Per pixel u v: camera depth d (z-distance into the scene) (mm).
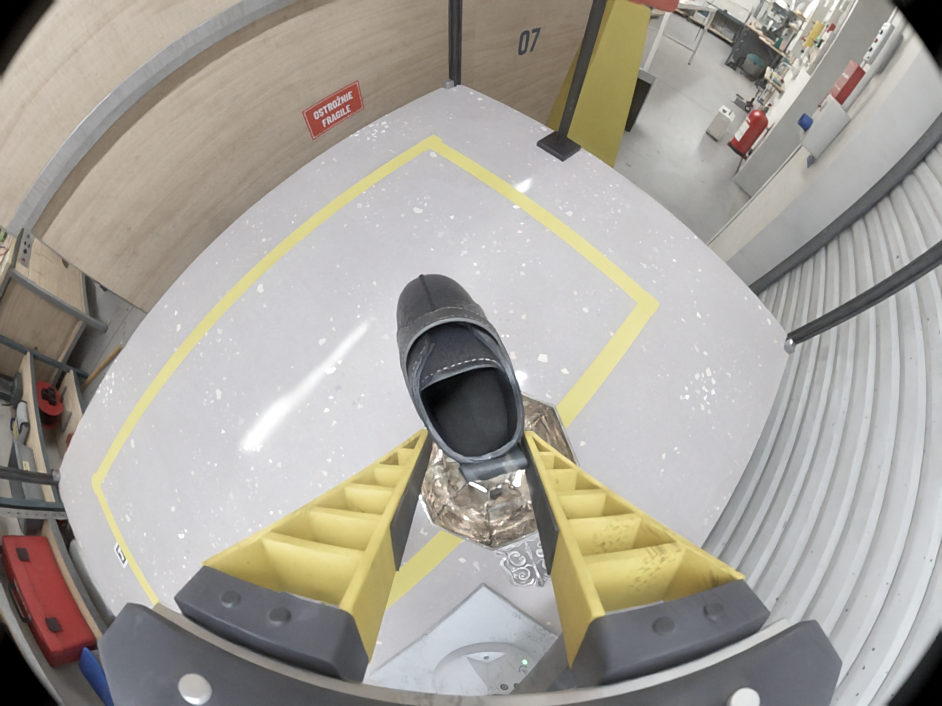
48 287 719
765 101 1890
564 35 940
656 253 461
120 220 355
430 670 270
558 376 396
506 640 287
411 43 599
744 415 387
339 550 64
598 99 660
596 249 455
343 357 394
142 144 307
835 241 499
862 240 376
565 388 392
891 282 191
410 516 99
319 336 401
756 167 1459
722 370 407
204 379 376
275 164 604
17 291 496
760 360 414
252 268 429
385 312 414
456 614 297
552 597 315
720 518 447
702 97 2082
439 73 750
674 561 61
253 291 418
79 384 1079
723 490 354
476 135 524
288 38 384
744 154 1556
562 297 429
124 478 315
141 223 404
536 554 245
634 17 430
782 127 1106
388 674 264
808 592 180
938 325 127
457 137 520
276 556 63
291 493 341
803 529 258
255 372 383
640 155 1647
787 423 430
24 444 474
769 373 408
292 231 450
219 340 394
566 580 64
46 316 744
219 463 343
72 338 957
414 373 137
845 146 349
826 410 344
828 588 155
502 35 763
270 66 408
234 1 219
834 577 157
